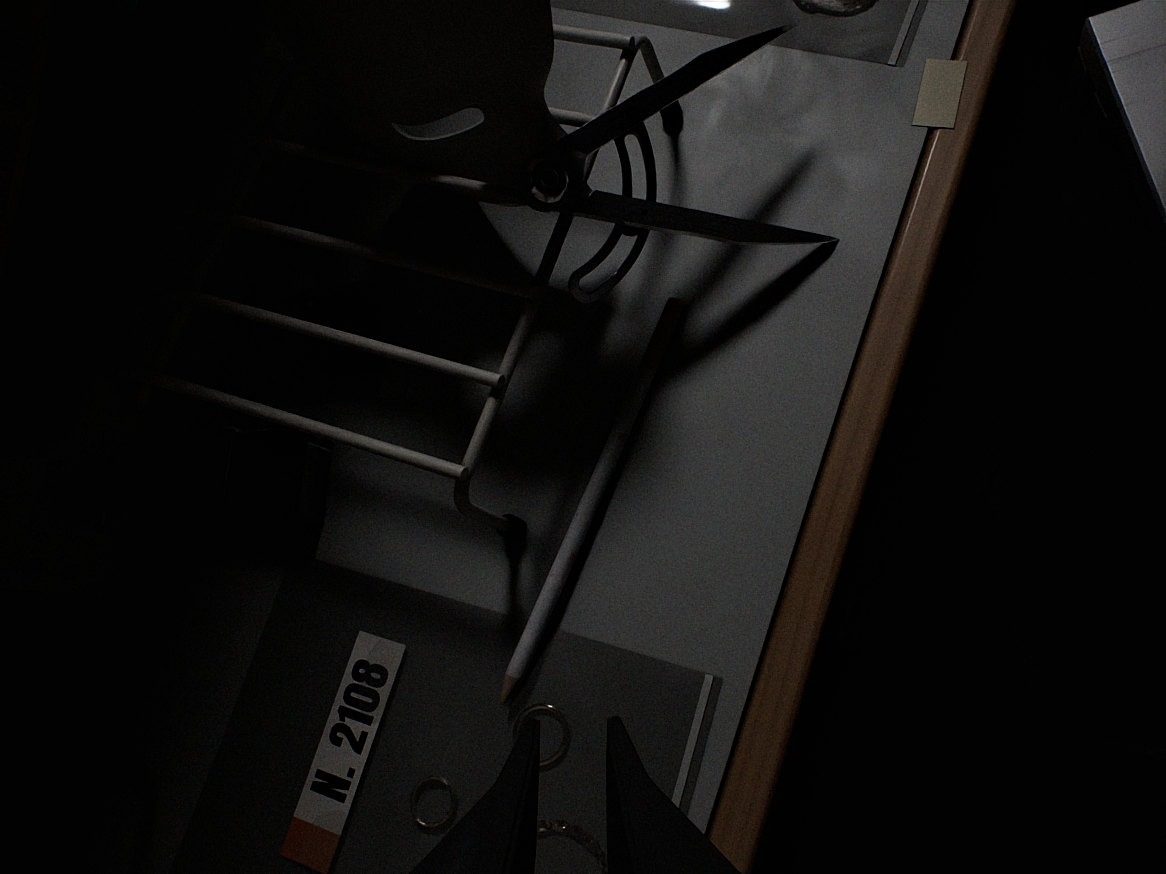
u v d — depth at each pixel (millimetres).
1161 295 372
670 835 161
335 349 434
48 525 398
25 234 361
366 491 435
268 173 456
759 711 369
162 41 446
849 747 1203
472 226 461
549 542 408
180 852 407
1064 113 427
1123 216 392
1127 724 1007
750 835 357
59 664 356
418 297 457
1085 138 408
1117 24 371
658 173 445
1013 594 1078
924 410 1299
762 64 448
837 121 431
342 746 401
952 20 432
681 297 425
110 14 478
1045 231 518
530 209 456
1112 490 978
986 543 1099
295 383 460
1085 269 531
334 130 498
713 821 364
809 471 390
